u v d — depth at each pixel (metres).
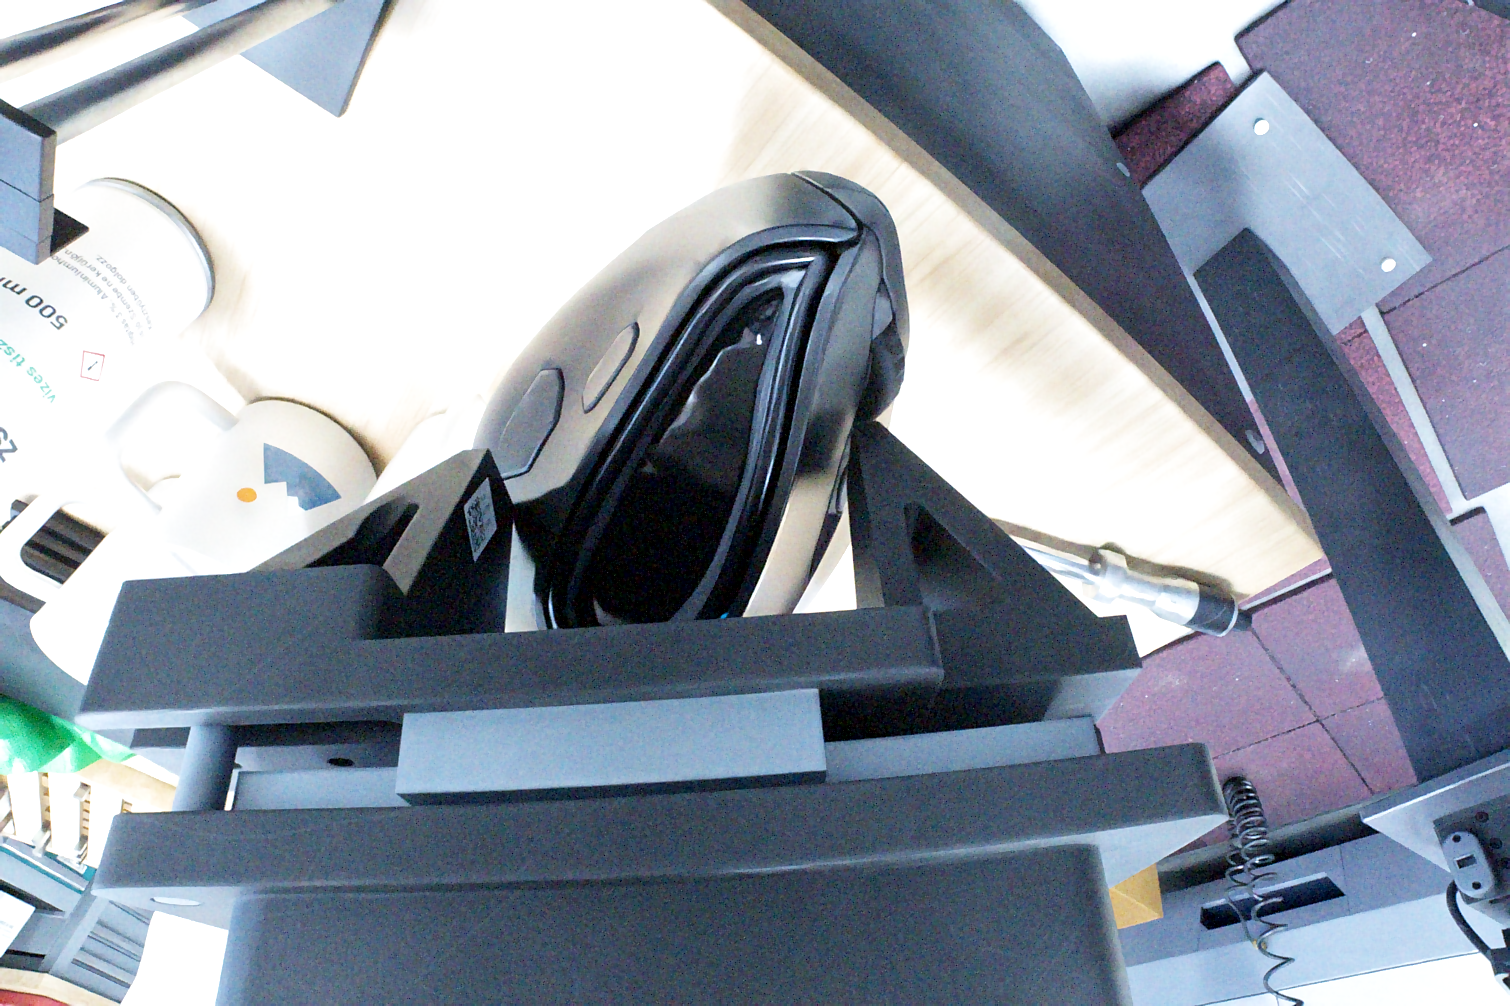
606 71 0.258
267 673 0.080
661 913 0.072
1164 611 0.377
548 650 0.081
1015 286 0.297
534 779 0.077
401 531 0.114
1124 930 2.463
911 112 0.328
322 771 0.082
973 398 0.334
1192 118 1.029
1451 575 0.658
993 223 0.296
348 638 0.082
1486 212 1.053
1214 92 1.002
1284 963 1.694
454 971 0.069
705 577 0.125
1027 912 0.072
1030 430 0.342
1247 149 1.035
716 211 0.134
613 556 0.129
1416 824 0.594
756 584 0.120
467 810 0.073
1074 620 0.111
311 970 0.068
